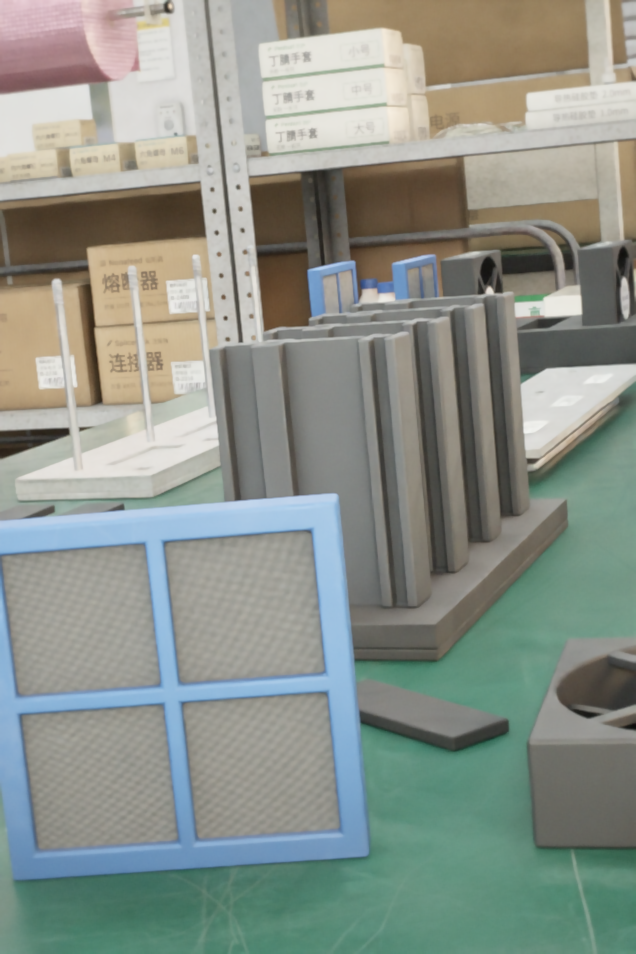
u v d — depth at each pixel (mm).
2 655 374
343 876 369
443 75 3782
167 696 373
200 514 366
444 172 3447
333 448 546
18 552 370
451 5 3710
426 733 448
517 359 670
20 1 3949
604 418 975
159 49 8613
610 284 1198
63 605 374
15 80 4049
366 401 534
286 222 3583
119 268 3197
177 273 3162
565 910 341
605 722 377
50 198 3762
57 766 380
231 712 376
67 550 371
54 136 3283
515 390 665
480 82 7919
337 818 379
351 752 373
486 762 431
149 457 925
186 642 374
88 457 933
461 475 591
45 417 3238
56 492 876
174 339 3182
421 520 547
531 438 815
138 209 3694
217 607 372
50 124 3281
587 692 424
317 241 3507
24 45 3966
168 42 8589
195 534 367
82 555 371
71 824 382
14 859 382
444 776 423
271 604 371
